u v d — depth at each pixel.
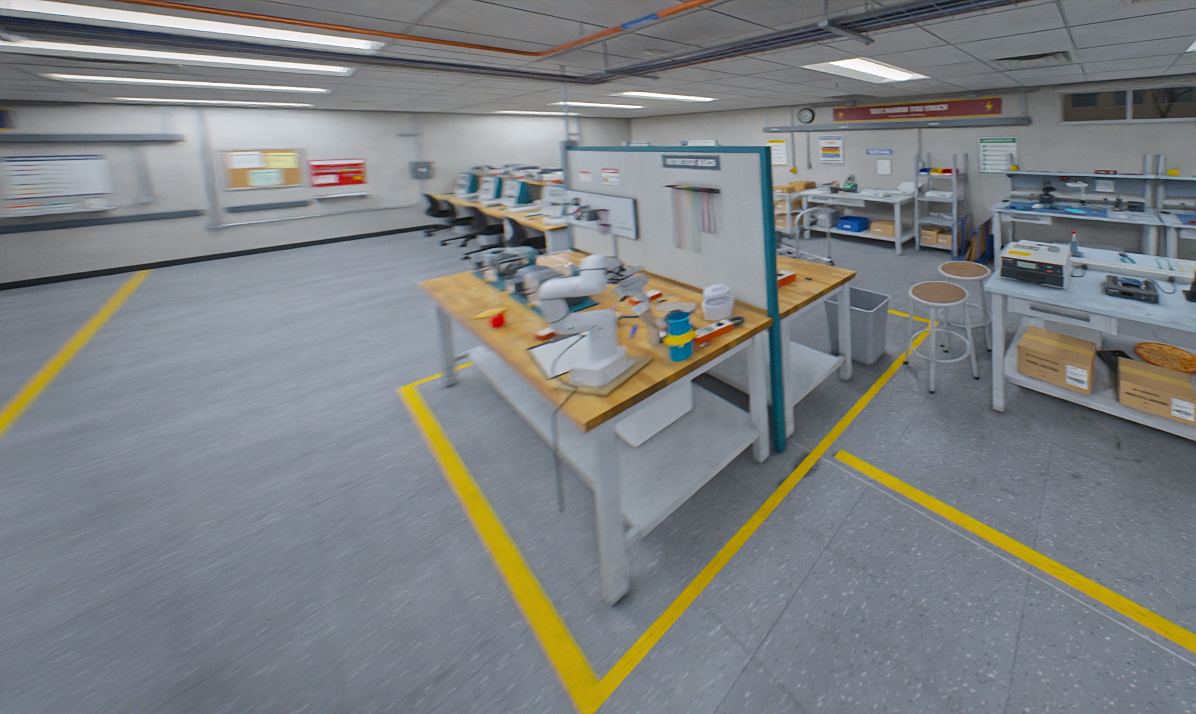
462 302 1.905
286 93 3.858
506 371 2.119
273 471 1.686
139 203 4.498
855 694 0.981
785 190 5.338
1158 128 3.755
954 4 1.122
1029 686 0.990
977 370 2.319
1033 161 4.388
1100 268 2.095
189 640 1.112
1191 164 3.641
